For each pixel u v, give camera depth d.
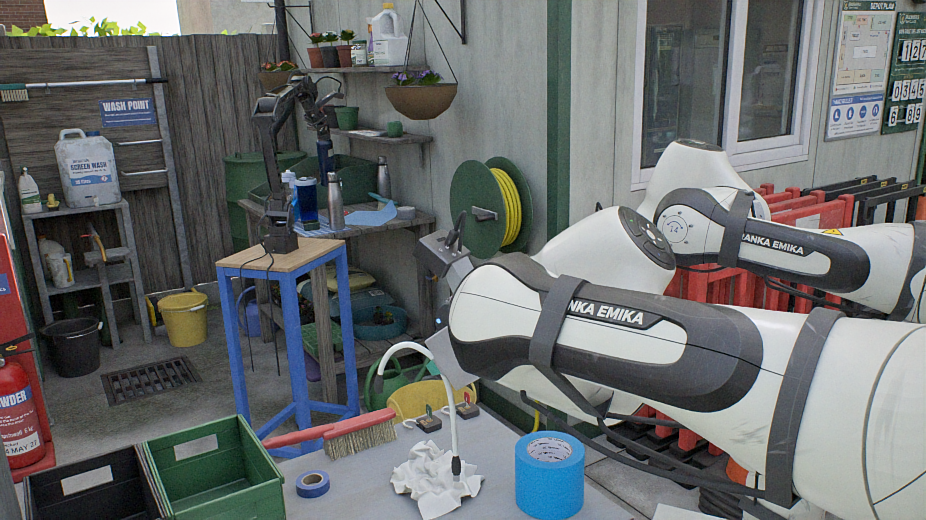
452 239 0.703
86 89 4.066
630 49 2.584
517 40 2.584
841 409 0.331
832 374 0.340
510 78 2.663
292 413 3.040
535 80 2.538
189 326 4.051
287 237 2.622
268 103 2.522
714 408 0.363
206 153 4.585
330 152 3.089
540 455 1.256
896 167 3.835
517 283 0.491
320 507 1.240
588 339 0.425
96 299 4.178
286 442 1.333
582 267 0.577
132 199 4.406
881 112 3.610
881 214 3.863
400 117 3.486
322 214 3.454
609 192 2.693
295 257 2.575
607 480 2.670
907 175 3.922
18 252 3.691
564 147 2.515
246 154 4.504
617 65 2.562
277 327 4.277
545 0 2.413
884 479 0.313
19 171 3.980
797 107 3.256
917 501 0.303
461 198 2.745
